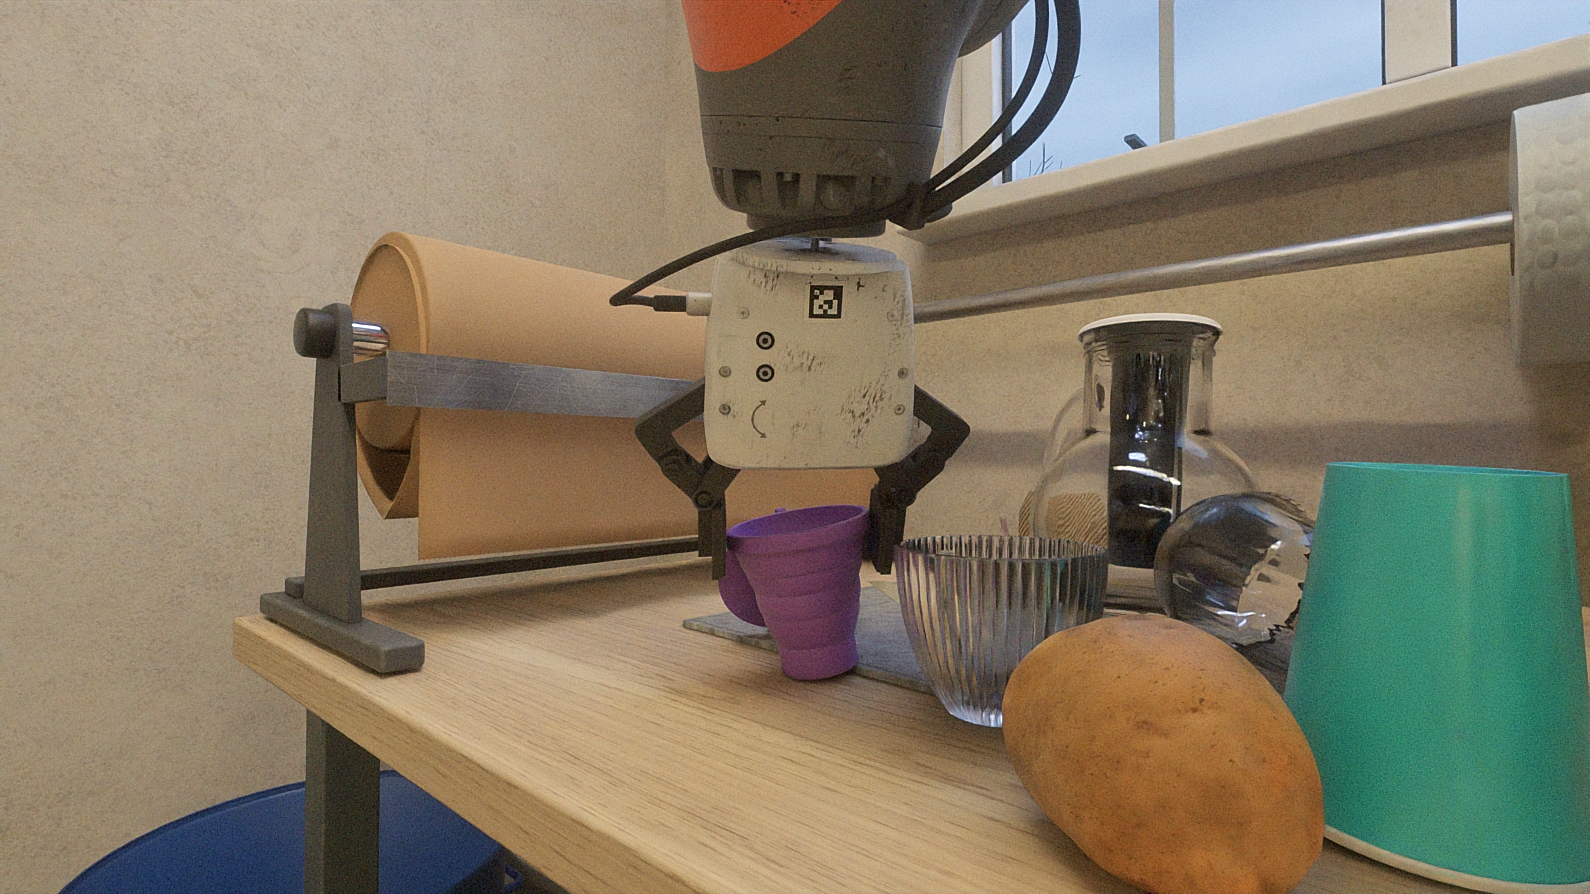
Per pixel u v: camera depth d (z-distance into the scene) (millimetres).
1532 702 210
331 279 1034
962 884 213
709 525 384
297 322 484
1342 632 238
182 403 913
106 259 863
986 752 308
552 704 367
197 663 921
